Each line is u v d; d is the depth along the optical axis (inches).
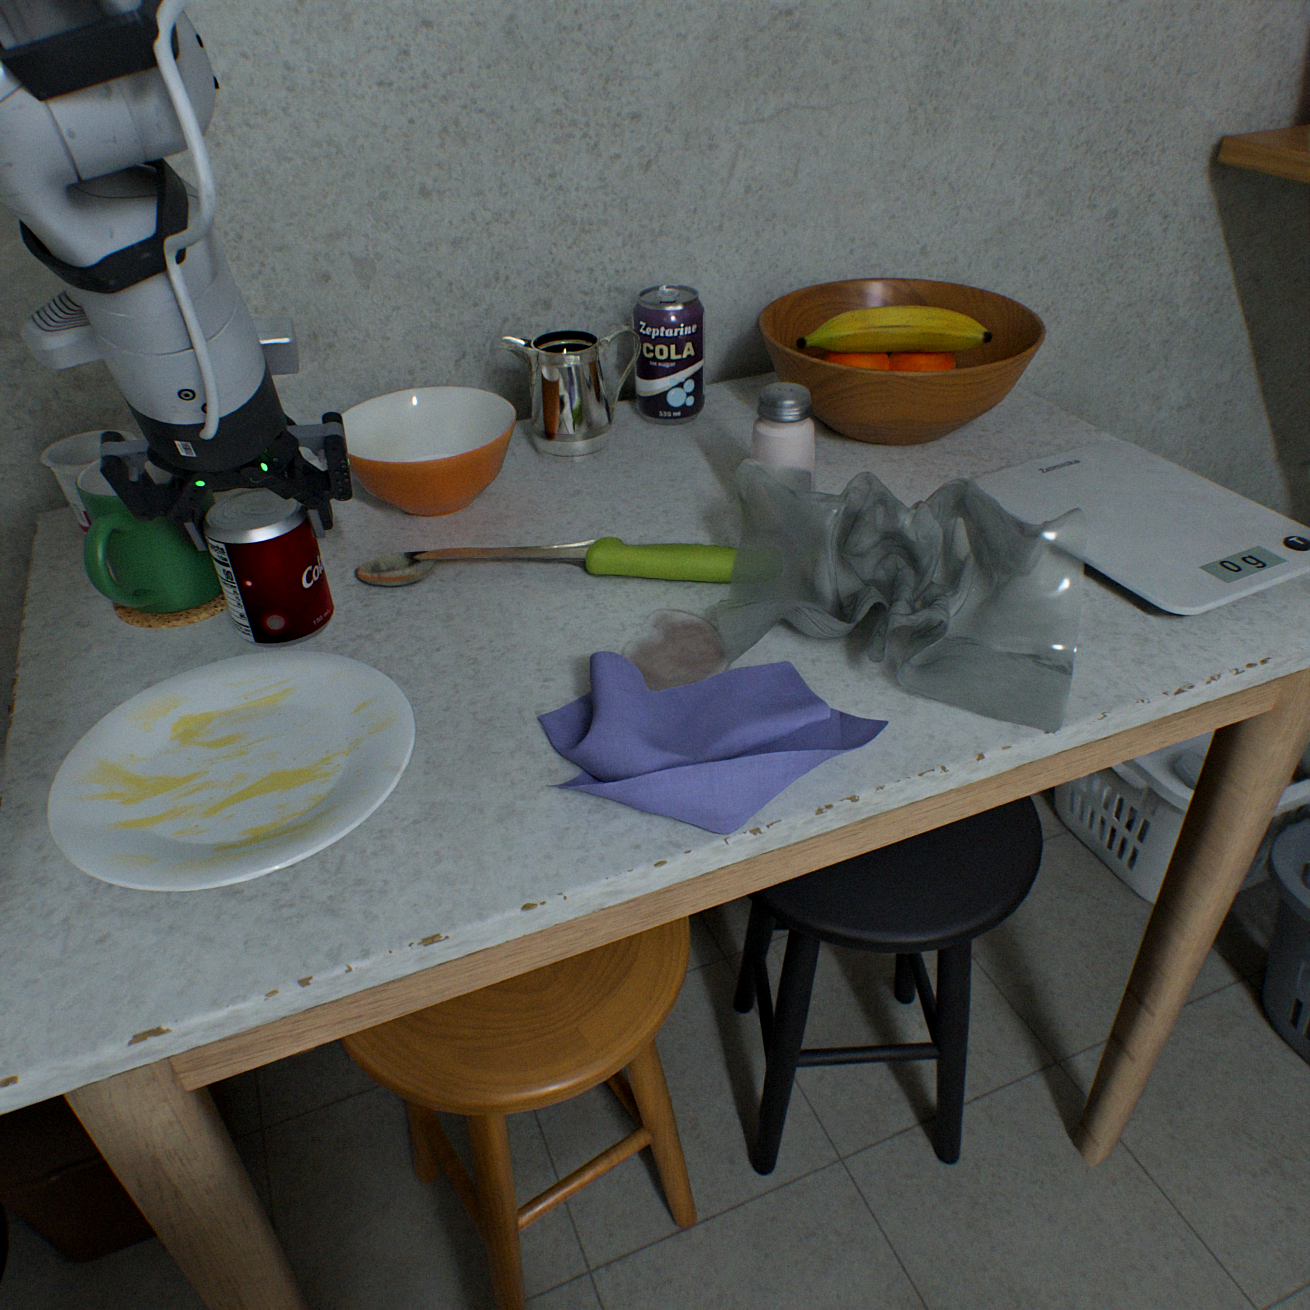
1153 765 51.97
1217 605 27.51
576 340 36.41
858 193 41.07
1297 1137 46.71
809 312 40.04
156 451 22.81
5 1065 18.29
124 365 20.10
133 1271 43.58
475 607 29.50
